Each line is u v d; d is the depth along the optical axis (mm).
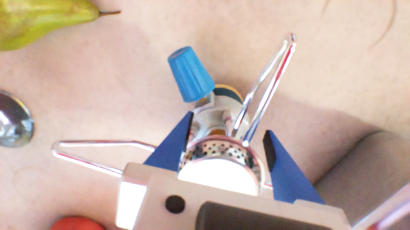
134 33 238
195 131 213
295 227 66
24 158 308
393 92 248
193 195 91
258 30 230
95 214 342
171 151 134
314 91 252
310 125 268
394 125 262
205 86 205
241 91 256
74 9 209
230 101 223
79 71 257
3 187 331
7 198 339
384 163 220
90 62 252
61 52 249
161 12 228
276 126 271
